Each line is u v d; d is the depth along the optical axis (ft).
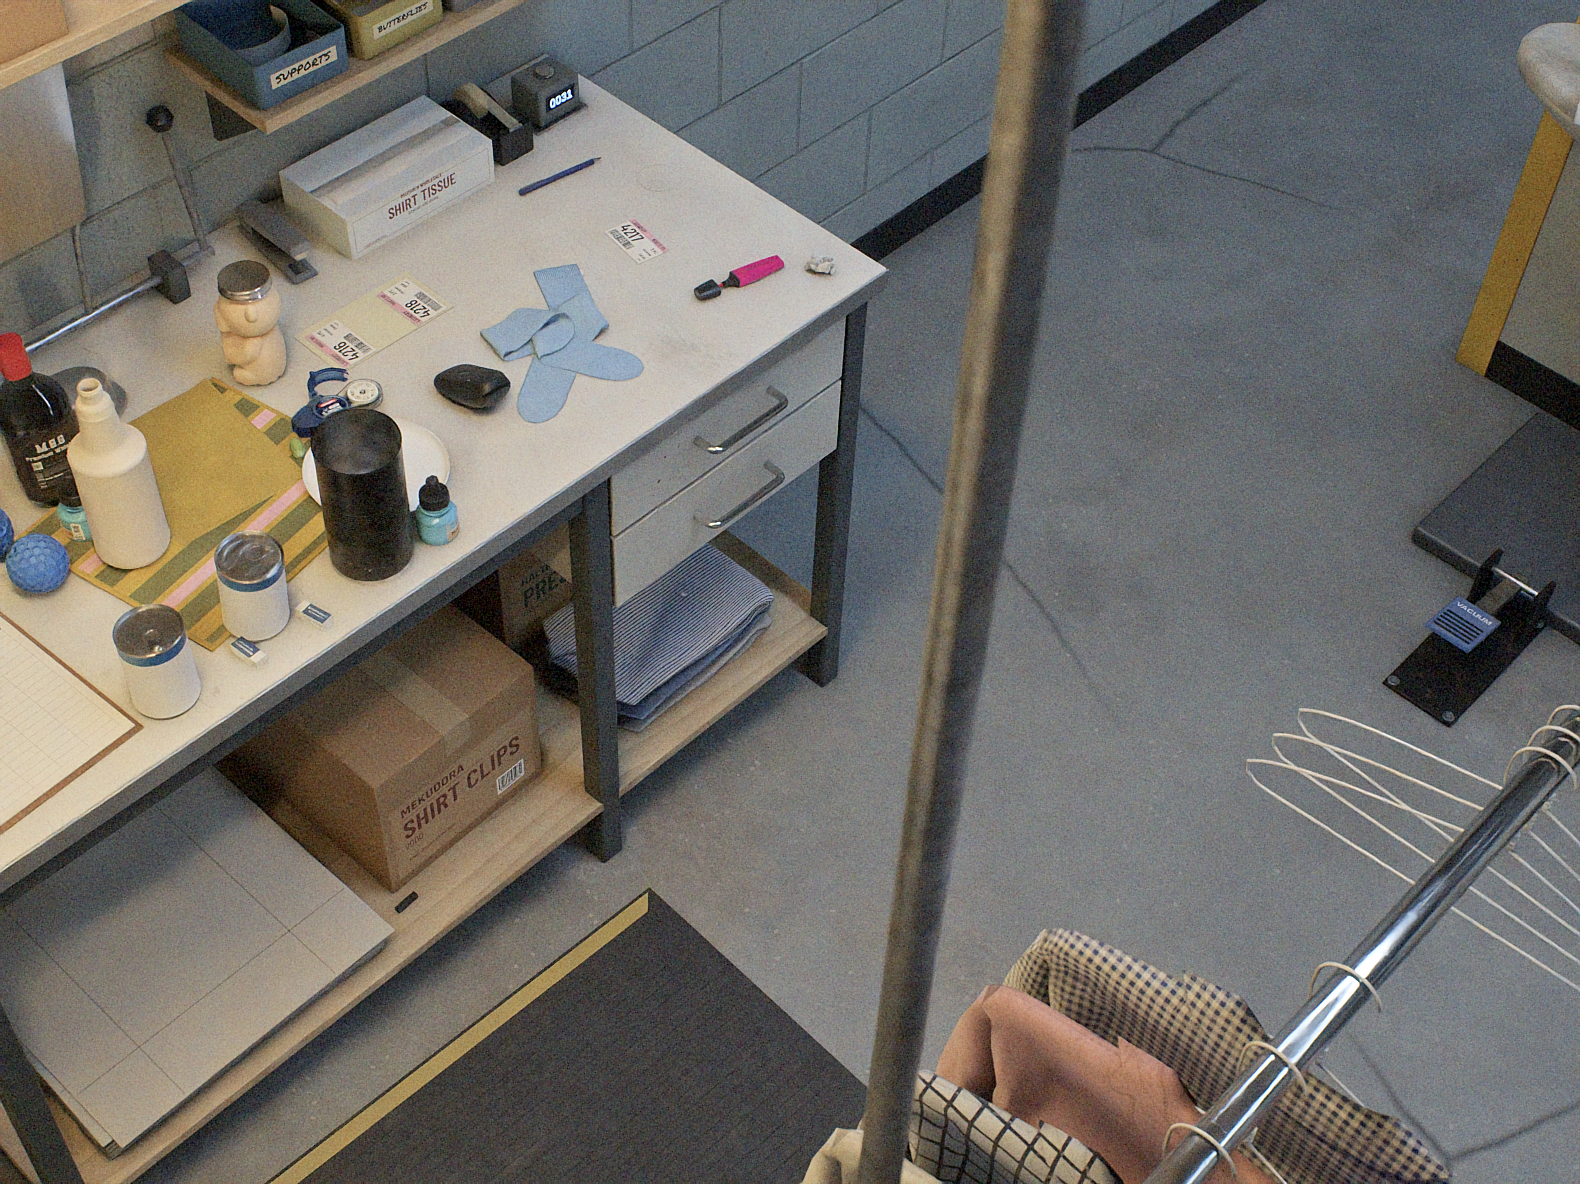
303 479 8.582
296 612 8.190
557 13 10.639
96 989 9.650
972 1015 5.087
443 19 9.156
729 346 9.317
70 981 9.672
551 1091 10.146
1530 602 12.368
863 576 12.432
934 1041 10.437
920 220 14.420
